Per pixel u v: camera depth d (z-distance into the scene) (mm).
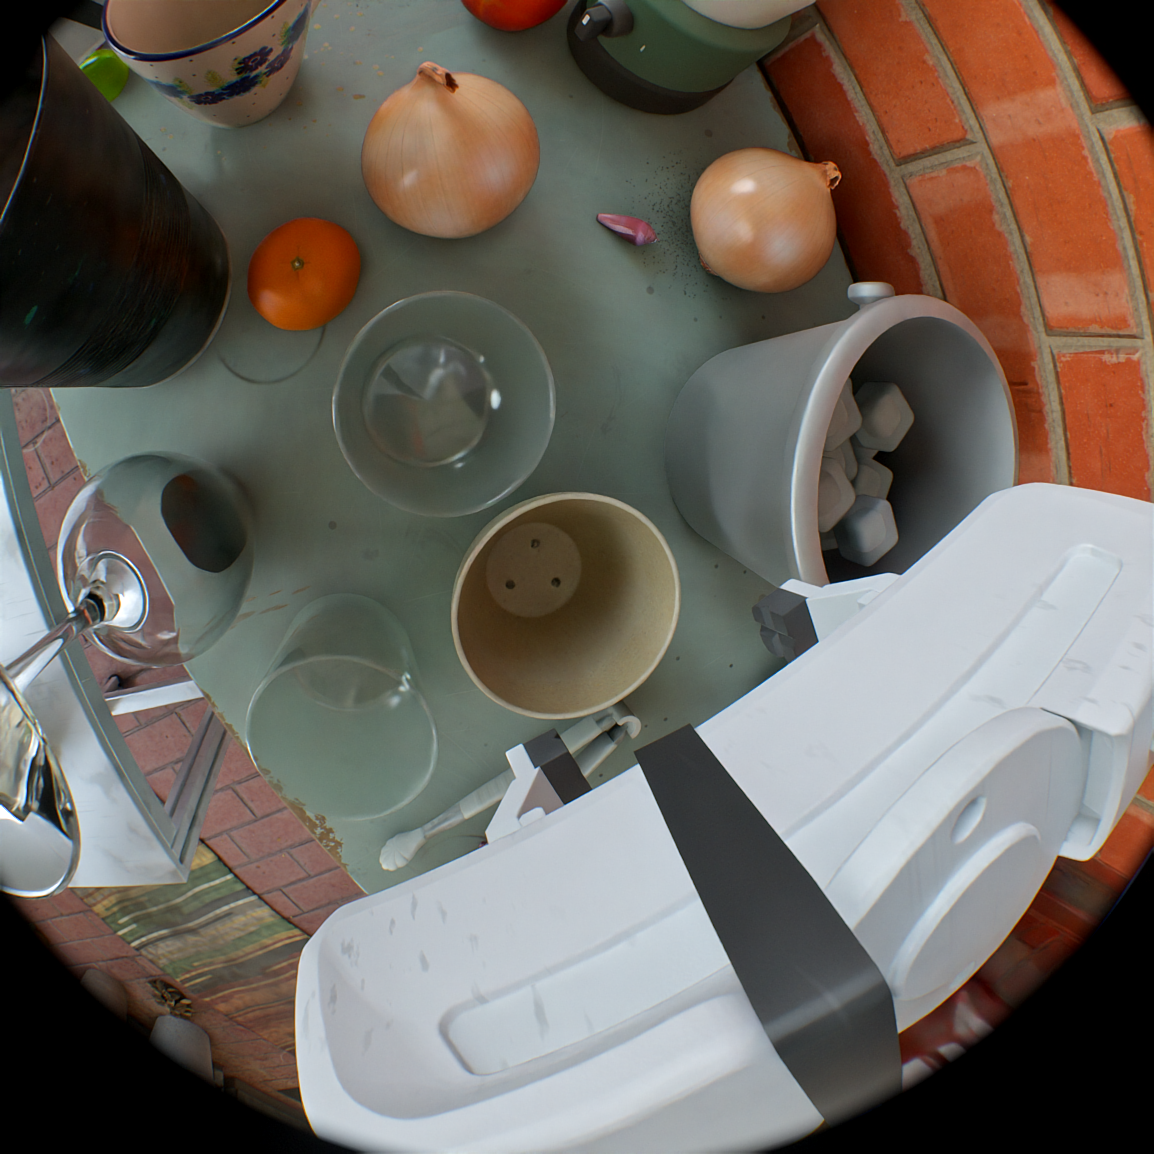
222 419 267
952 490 272
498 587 314
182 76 154
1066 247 199
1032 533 107
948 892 53
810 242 262
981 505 132
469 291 293
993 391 231
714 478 271
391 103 213
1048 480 273
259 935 1165
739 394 259
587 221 303
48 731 414
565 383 313
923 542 279
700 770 94
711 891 61
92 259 117
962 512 263
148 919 1068
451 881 94
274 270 232
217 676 282
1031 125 180
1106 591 80
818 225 259
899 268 318
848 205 329
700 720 369
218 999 1147
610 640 298
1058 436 258
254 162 250
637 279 315
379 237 276
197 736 732
